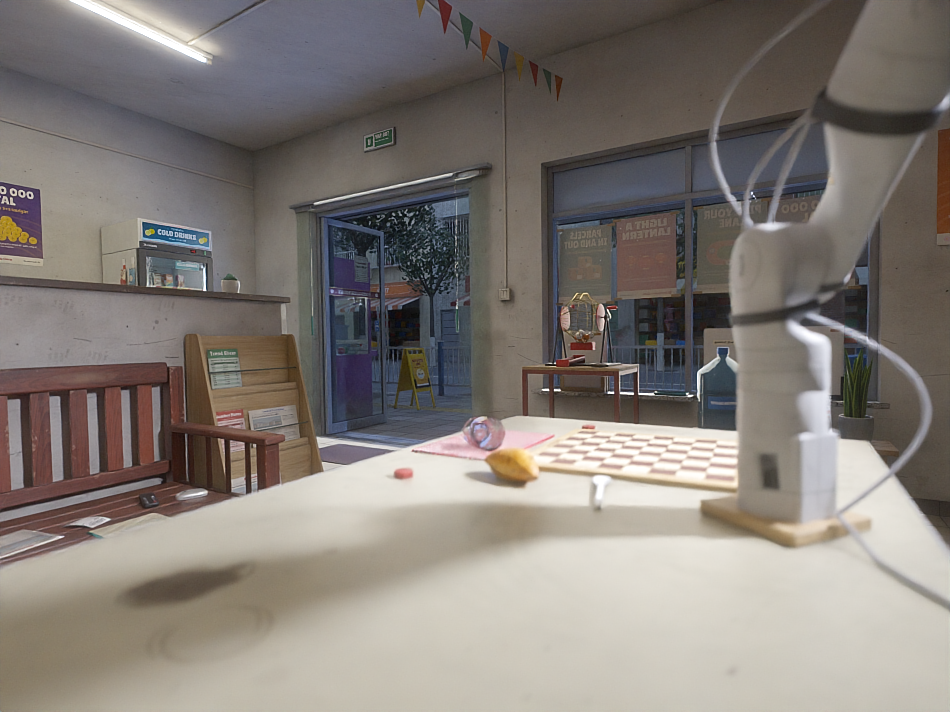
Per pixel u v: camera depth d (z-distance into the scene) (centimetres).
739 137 326.0
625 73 347.5
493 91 400.1
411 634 38.5
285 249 532.6
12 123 383.1
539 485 77.0
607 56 353.4
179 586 46.5
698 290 341.7
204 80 403.1
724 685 32.4
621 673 33.7
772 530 55.2
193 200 500.5
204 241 444.5
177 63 378.0
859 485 74.8
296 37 347.7
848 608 41.3
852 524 56.3
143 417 212.9
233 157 536.0
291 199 525.1
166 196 478.9
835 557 50.8
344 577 47.9
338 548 54.6
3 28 333.5
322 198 489.9
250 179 553.0
